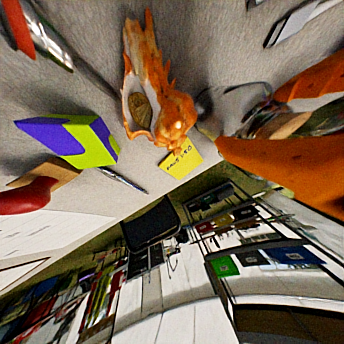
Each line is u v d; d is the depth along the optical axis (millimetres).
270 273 3181
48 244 284
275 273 3155
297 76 65
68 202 187
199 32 89
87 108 99
